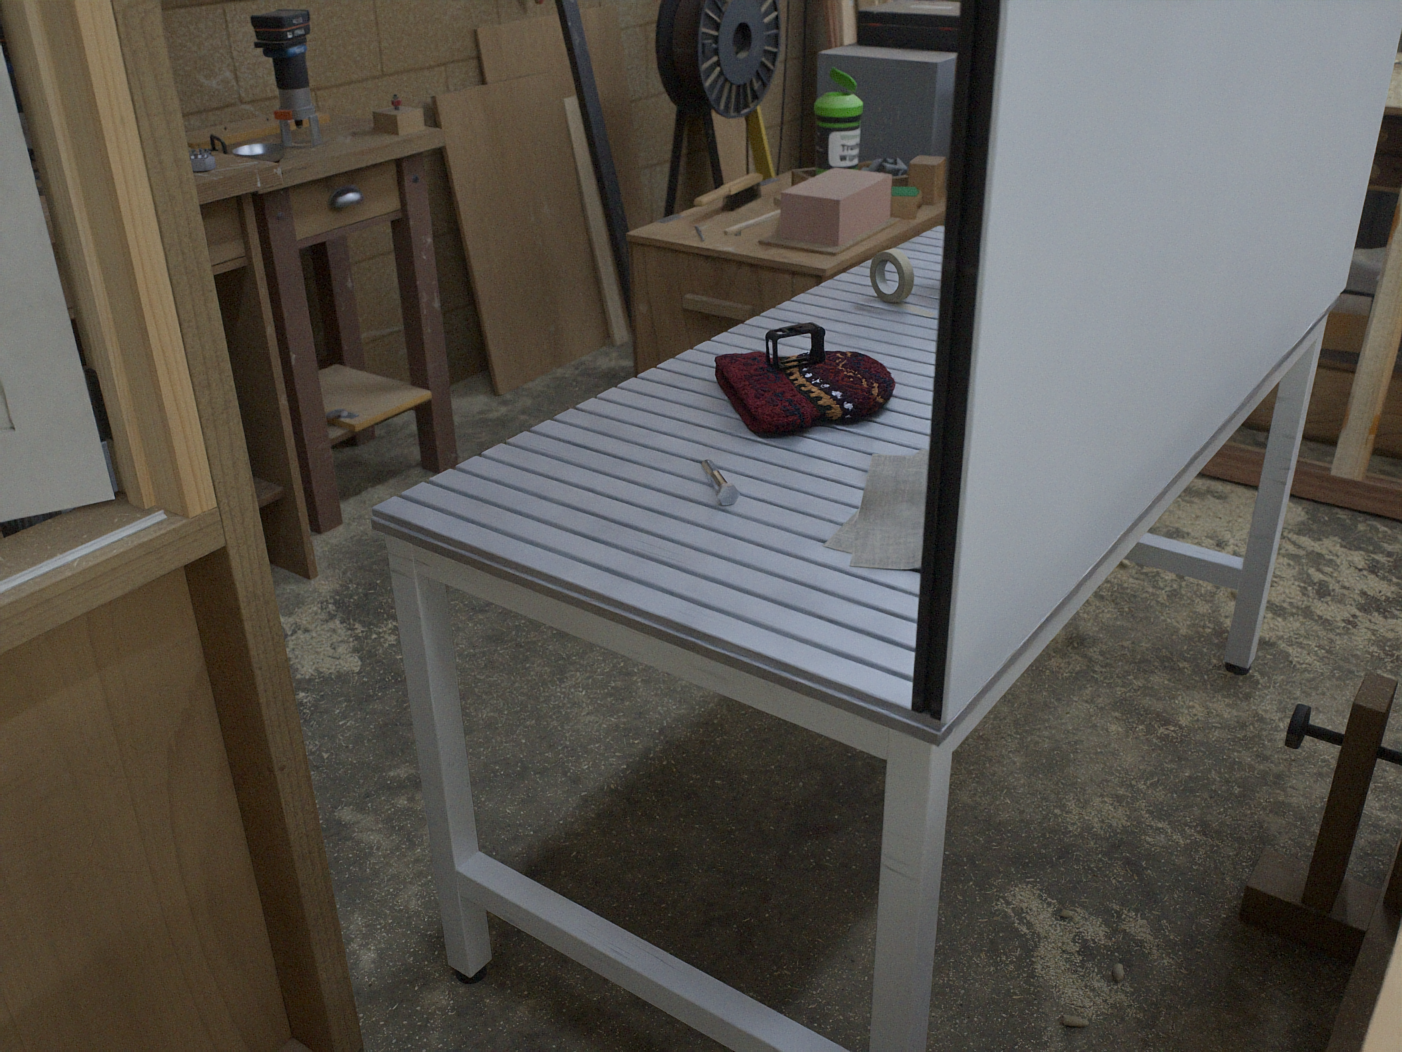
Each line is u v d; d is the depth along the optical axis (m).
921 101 3.497
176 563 1.298
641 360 3.248
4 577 1.202
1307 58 1.575
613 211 3.759
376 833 2.170
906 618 1.314
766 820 2.180
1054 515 1.244
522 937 1.960
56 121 1.144
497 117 3.708
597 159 3.706
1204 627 2.672
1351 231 2.102
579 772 2.301
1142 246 1.247
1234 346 1.657
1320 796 2.206
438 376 3.282
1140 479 1.460
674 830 2.163
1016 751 2.329
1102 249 1.157
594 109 3.678
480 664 2.605
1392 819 2.152
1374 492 3.055
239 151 2.760
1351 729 1.745
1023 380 1.084
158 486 1.308
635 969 1.610
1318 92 1.667
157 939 1.515
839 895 2.024
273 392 2.711
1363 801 1.827
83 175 1.168
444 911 1.833
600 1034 1.799
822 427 1.726
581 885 2.054
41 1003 1.407
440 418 3.327
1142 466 1.452
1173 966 1.885
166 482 1.296
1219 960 1.894
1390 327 2.936
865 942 1.938
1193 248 1.390
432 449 3.357
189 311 1.237
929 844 1.249
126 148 1.144
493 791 2.260
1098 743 2.344
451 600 2.825
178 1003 1.567
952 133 0.936
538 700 2.493
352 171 2.925
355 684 2.552
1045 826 2.154
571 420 1.762
